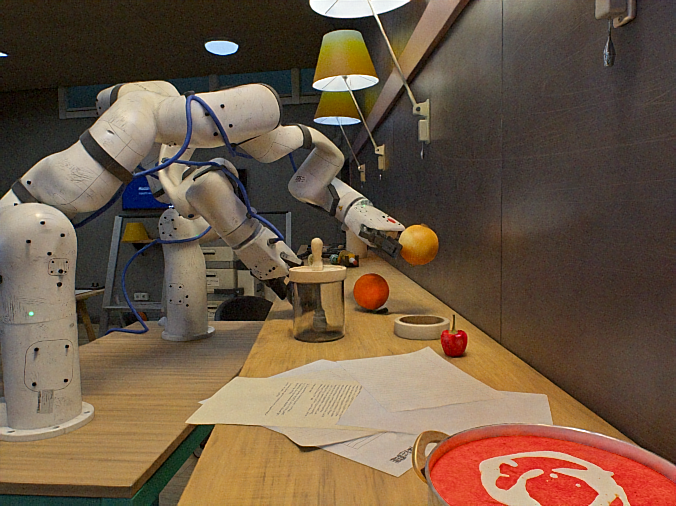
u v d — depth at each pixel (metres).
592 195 0.550
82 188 0.735
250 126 0.873
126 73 5.498
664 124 0.434
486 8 0.872
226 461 0.461
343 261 2.081
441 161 1.210
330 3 1.398
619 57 0.496
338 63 2.064
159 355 1.096
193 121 0.799
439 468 0.343
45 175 0.755
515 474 0.334
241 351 1.115
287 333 0.940
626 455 0.353
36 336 0.696
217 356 1.080
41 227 0.685
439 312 1.102
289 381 0.668
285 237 5.630
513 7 0.755
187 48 4.708
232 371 0.975
